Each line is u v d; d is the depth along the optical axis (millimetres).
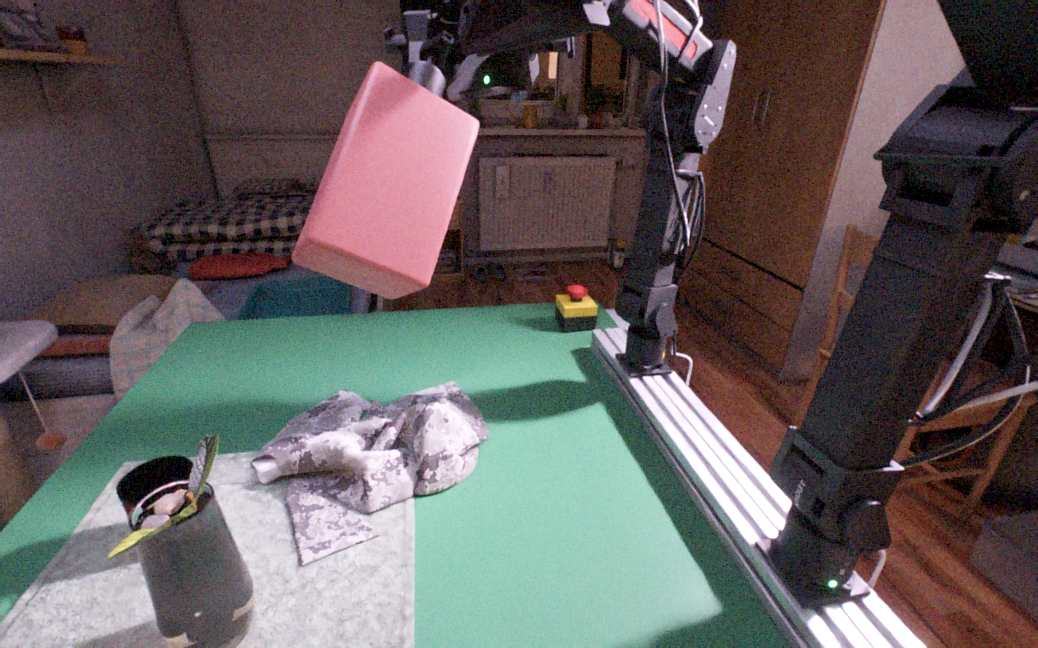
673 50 580
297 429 708
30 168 1524
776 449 1799
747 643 453
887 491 398
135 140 2131
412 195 320
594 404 788
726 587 504
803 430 418
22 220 1479
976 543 1356
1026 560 1228
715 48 618
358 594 484
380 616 464
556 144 3310
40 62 1570
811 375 1578
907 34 1670
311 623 457
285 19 2728
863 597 453
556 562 526
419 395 763
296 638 444
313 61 2835
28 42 1358
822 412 401
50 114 1627
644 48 576
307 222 328
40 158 1569
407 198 318
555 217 3377
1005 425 1367
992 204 303
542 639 452
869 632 424
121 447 671
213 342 942
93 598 474
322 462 597
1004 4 266
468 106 3087
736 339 2540
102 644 436
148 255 1790
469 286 3167
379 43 2865
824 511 391
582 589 498
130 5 2167
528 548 541
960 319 342
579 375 866
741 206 2356
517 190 3247
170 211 2203
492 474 642
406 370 867
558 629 461
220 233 1956
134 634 444
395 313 1079
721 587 504
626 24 534
